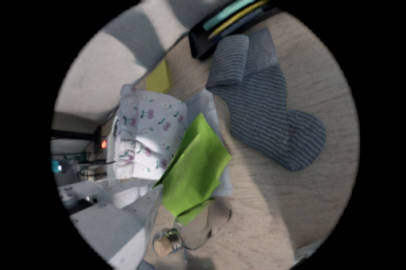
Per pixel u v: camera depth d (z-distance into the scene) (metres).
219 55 0.176
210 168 0.189
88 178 0.684
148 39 0.276
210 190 0.180
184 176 0.190
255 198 0.158
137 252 0.066
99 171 0.542
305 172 0.129
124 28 0.235
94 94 0.404
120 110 0.167
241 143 0.174
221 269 0.174
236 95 0.178
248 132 0.157
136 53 0.304
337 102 0.114
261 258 0.145
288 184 0.138
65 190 0.072
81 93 0.380
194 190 0.195
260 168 0.157
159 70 0.289
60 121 0.484
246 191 0.165
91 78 0.337
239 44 0.160
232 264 0.165
